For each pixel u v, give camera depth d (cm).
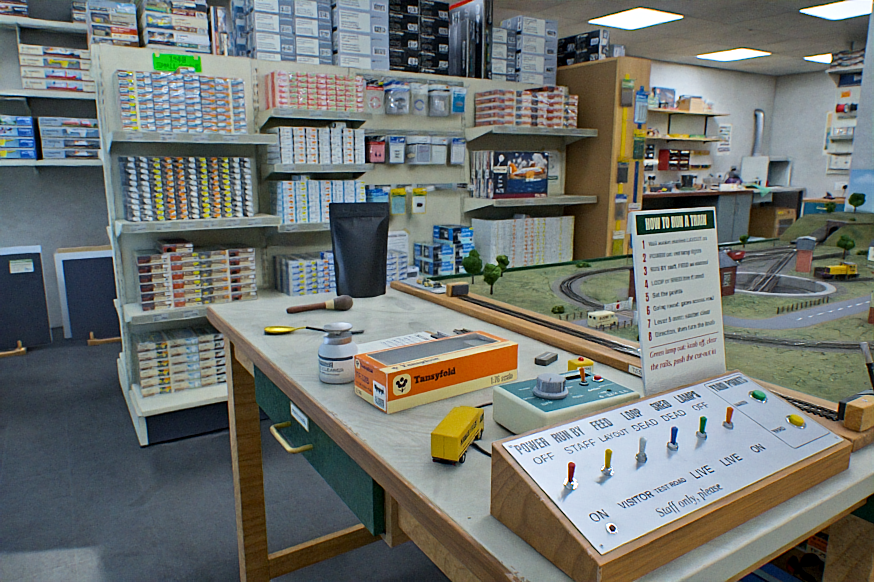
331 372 93.5
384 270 158.2
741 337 119.0
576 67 383.9
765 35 598.1
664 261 73.2
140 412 255.2
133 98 243.1
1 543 191.8
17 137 391.7
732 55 707.2
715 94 803.7
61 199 435.6
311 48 309.9
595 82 372.2
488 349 91.8
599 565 47.0
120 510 210.1
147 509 210.7
